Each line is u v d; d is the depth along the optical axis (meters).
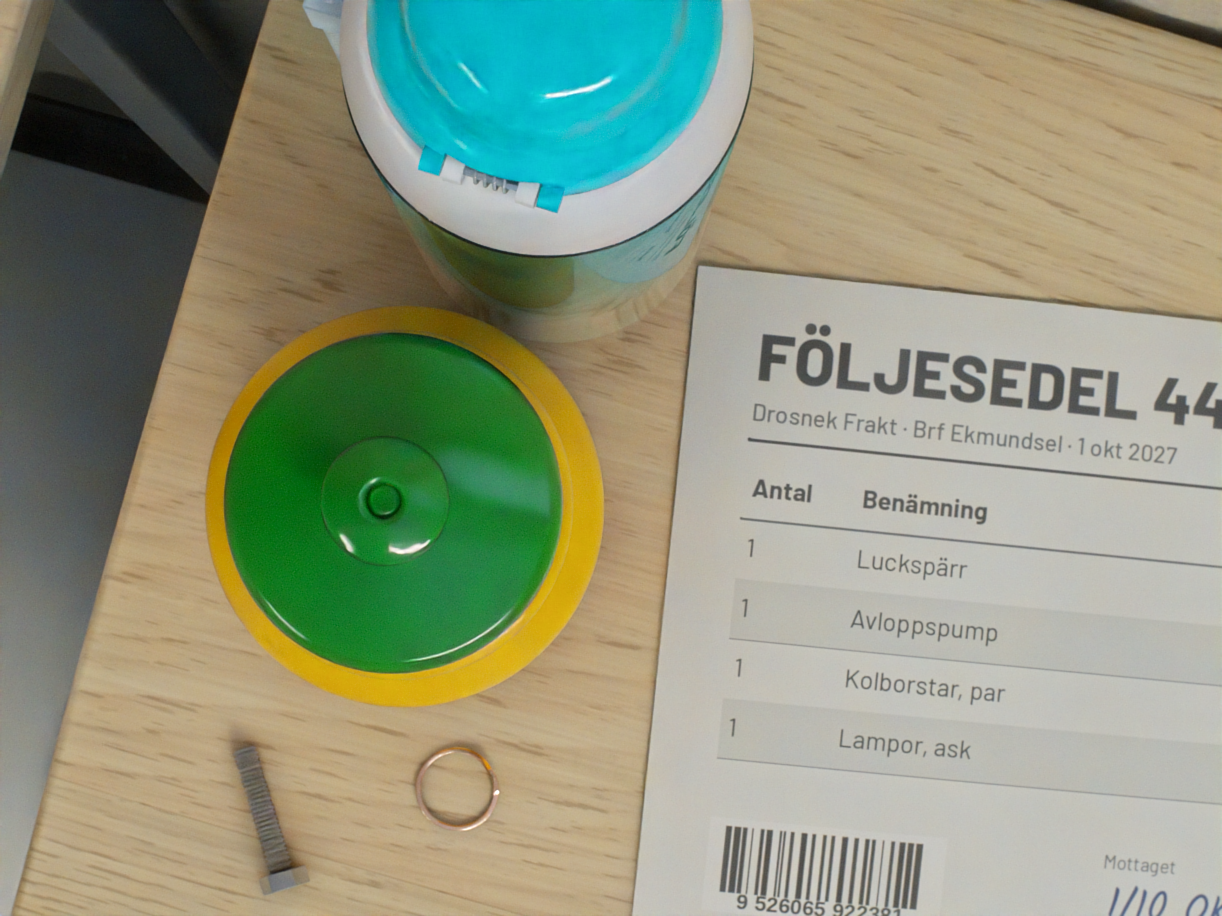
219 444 0.508
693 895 0.654
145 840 0.655
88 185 1.398
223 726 0.656
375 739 0.656
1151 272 0.662
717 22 0.439
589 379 0.660
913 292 0.659
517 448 0.478
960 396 0.659
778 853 0.654
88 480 1.392
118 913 0.654
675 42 0.425
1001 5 0.664
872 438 0.658
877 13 0.663
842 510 0.657
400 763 0.656
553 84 0.416
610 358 0.660
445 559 0.475
